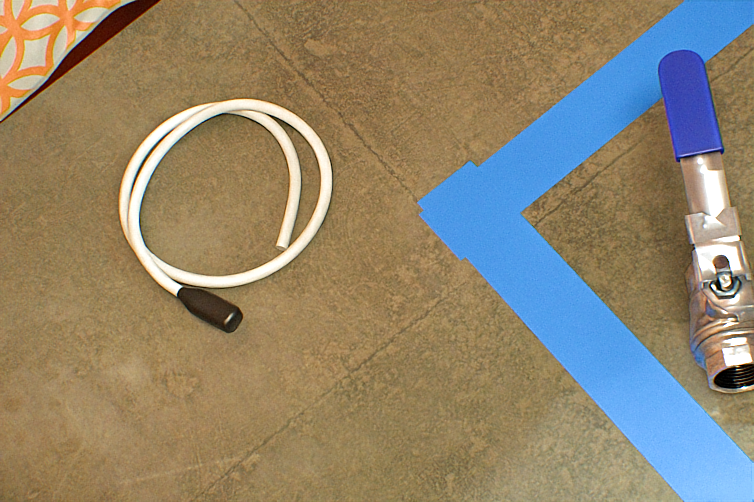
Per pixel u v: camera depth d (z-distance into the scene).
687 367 0.803
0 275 0.924
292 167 0.900
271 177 0.908
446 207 0.873
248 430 0.845
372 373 0.842
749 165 0.841
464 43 0.916
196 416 0.856
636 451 0.791
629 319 0.821
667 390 0.800
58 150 0.952
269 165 0.912
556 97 0.886
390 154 0.896
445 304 0.849
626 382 0.806
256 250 0.890
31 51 0.952
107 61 0.971
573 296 0.833
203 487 0.837
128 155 0.938
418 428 0.823
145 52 0.967
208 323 0.878
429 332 0.844
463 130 0.891
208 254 0.897
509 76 0.899
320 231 0.886
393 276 0.863
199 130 0.934
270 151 0.916
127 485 0.848
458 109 0.898
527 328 0.832
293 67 0.937
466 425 0.817
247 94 0.936
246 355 0.864
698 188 0.764
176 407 0.861
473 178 0.877
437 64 0.914
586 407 0.806
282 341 0.863
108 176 0.935
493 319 0.839
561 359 0.820
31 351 0.897
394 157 0.895
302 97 0.926
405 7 0.936
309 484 0.824
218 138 0.928
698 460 0.781
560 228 0.852
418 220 0.874
